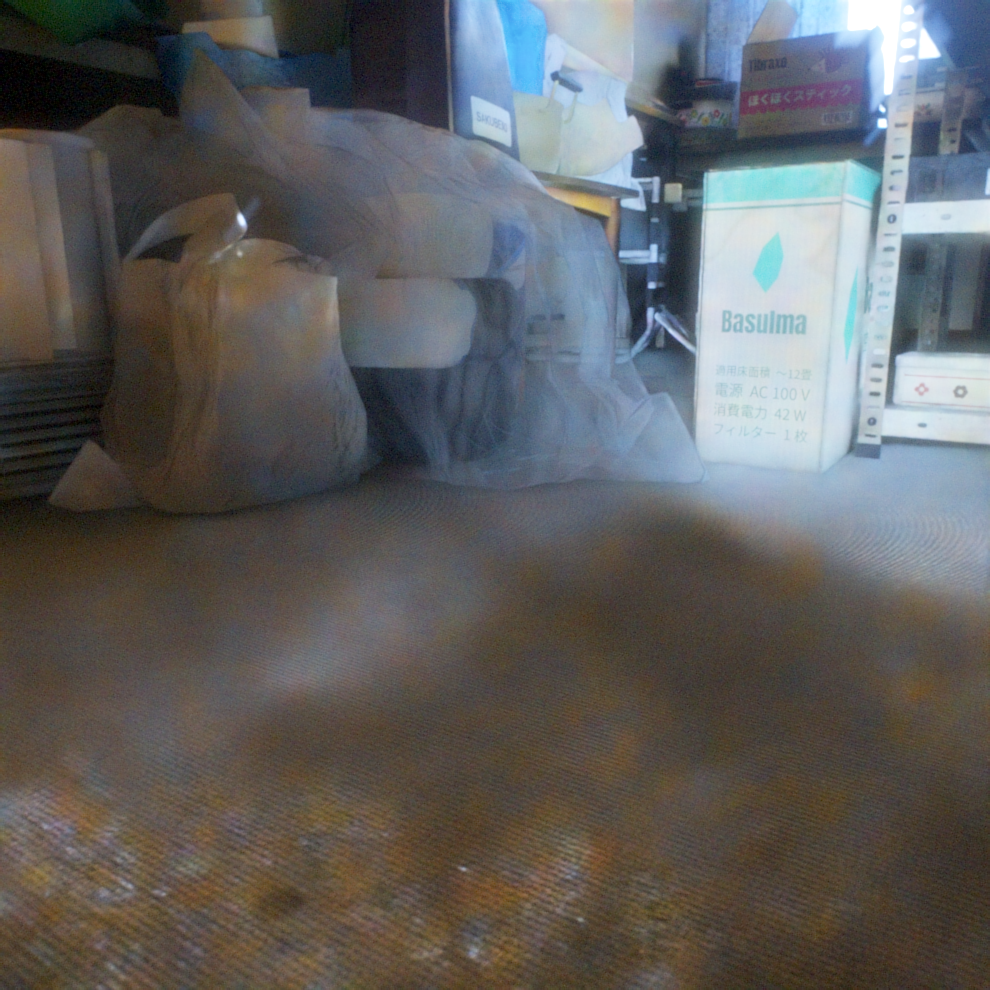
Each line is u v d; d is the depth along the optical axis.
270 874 0.396
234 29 1.738
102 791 0.462
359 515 1.002
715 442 1.260
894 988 0.328
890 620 0.681
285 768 0.483
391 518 0.988
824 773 0.472
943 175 1.215
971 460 1.264
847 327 1.198
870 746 0.499
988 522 0.947
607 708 0.547
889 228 1.207
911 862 0.399
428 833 0.425
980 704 0.546
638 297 3.340
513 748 0.501
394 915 0.370
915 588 0.750
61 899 0.381
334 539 0.910
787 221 1.139
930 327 1.680
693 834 0.422
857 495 1.070
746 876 0.392
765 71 2.807
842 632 0.659
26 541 0.914
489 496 1.084
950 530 0.919
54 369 1.072
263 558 0.850
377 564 0.829
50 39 1.428
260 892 0.385
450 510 1.020
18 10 1.350
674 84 3.365
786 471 1.205
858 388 1.316
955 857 0.402
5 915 0.371
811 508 1.012
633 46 3.036
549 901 0.377
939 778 0.466
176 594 0.754
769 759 0.487
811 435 1.182
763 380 1.203
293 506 1.046
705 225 1.201
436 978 0.336
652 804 0.446
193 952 0.350
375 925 0.364
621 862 0.402
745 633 0.659
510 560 0.836
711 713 0.539
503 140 1.577
